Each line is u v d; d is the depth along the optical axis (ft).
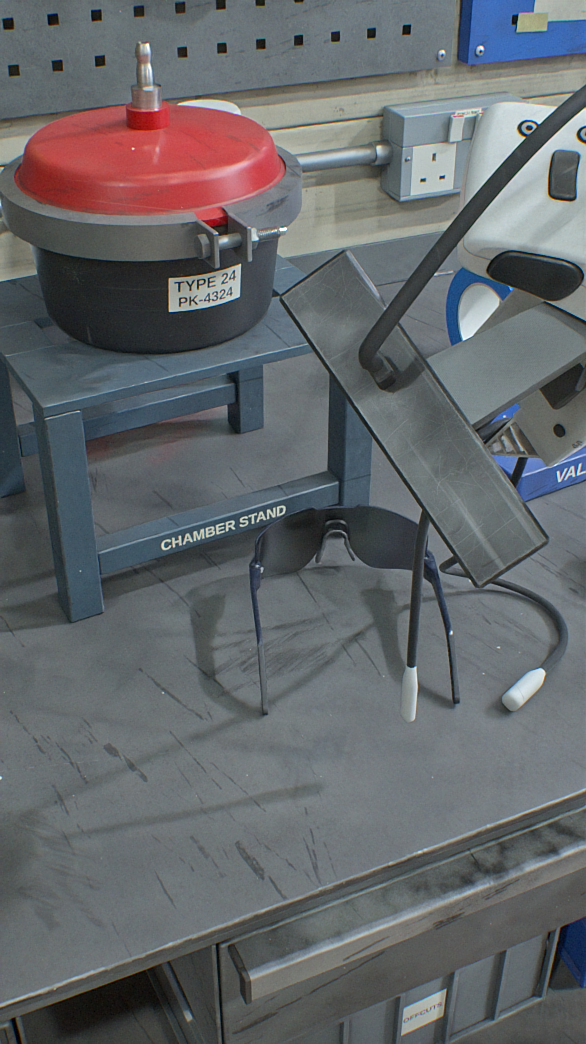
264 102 3.723
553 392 1.633
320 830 2.190
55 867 2.116
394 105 3.889
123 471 3.210
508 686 2.513
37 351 2.565
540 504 3.084
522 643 2.628
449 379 1.343
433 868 2.369
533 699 2.480
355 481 2.879
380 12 3.640
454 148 3.919
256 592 2.598
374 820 2.210
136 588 2.787
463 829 2.192
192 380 2.503
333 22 3.595
